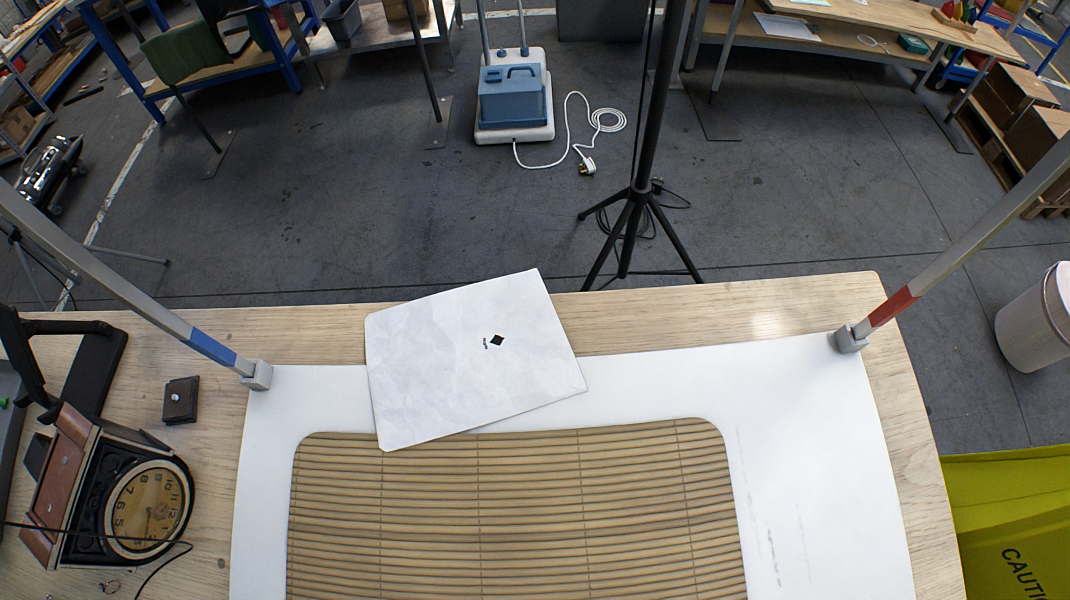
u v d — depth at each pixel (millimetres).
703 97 1775
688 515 305
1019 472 448
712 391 361
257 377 334
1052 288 962
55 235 147
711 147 1625
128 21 990
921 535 292
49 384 332
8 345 241
